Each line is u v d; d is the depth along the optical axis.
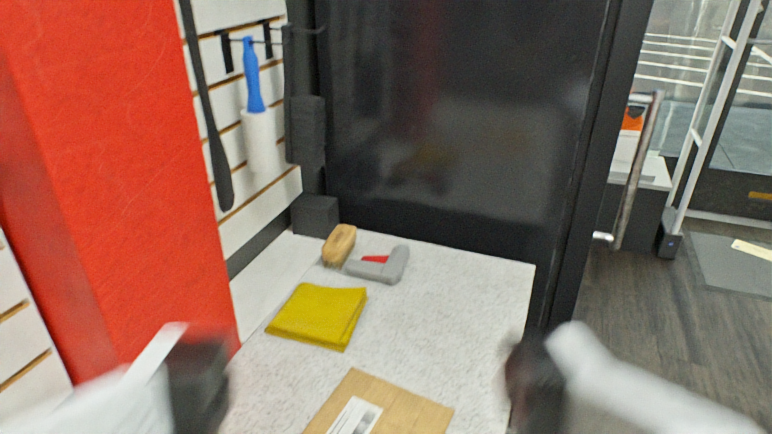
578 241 1.012
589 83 0.864
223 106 0.796
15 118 0.418
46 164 0.434
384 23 0.949
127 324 0.555
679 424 0.072
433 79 0.965
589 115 0.900
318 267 0.975
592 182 0.944
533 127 0.936
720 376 1.880
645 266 2.516
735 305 2.245
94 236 0.493
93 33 0.452
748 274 2.443
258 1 0.833
